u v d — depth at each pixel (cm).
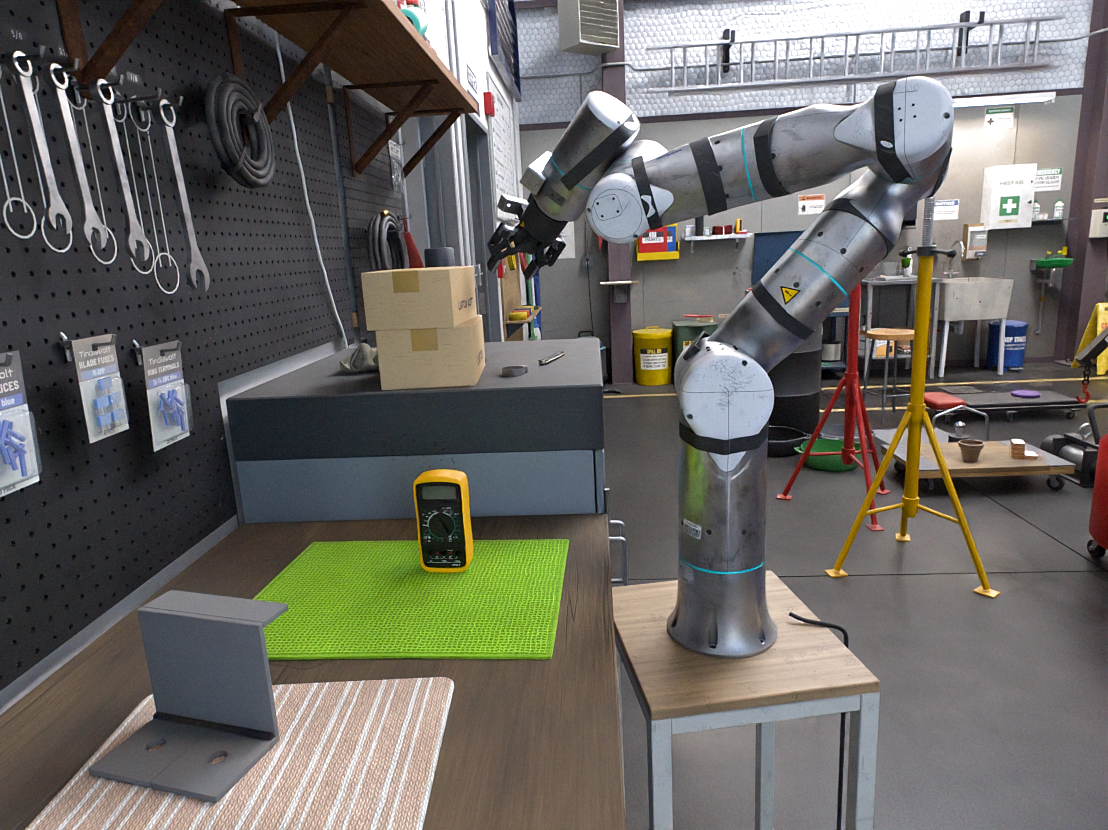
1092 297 651.2
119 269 94.7
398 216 230.0
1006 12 638.7
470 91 398.3
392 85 183.7
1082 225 660.7
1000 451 382.3
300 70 126.9
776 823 166.0
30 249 79.5
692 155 98.7
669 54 660.9
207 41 118.3
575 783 59.4
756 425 91.5
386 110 221.7
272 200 139.9
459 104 213.2
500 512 120.5
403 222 236.6
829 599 265.9
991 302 628.7
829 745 190.3
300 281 151.7
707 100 667.9
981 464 363.0
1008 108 647.4
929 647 232.5
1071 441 384.9
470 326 117.0
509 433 117.1
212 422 115.2
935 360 700.7
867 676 93.0
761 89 644.9
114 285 93.0
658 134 668.4
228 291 121.8
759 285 99.2
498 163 501.0
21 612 76.5
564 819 55.8
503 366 137.2
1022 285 680.8
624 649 102.6
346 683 74.4
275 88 143.3
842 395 598.8
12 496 75.9
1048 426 477.2
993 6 638.2
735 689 91.6
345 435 118.7
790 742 192.1
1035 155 655.0
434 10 310.4
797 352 465.8
